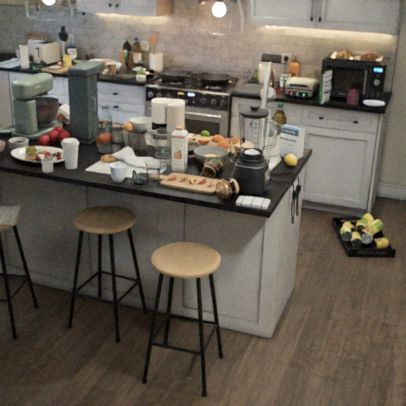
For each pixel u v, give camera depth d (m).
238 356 3.400
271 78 5.221
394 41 5.086
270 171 3.394
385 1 4.696
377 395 3.138
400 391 3.170
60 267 3.937
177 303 3.699
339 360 3.390
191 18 5.620
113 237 3.711
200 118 5.223
